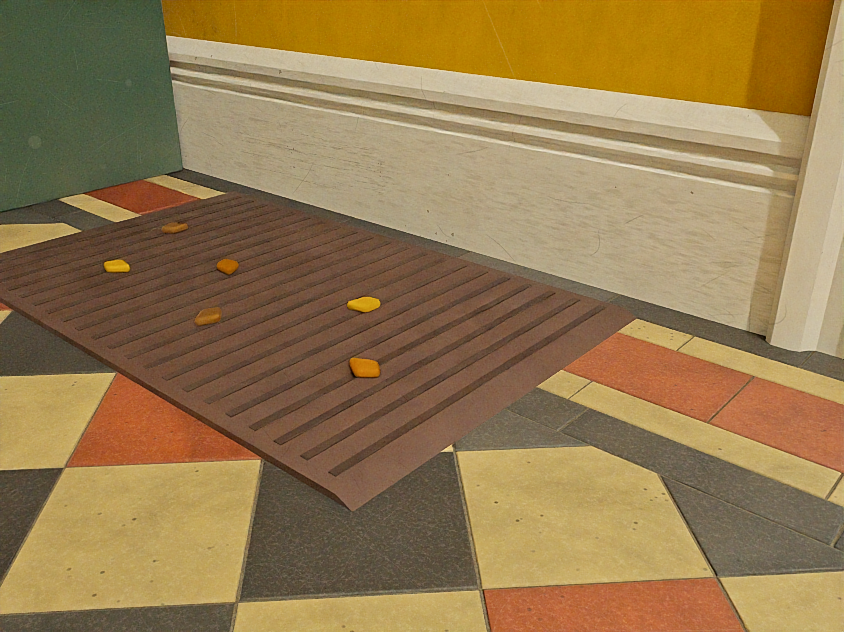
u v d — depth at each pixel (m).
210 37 0.914
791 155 0.529
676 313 0.615
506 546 0.381
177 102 0.967
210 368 0.528
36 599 0.351
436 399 0.492
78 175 0.893
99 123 0.894
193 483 0.425
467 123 0.694
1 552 0.377
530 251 0.694
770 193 0.546
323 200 0.850
